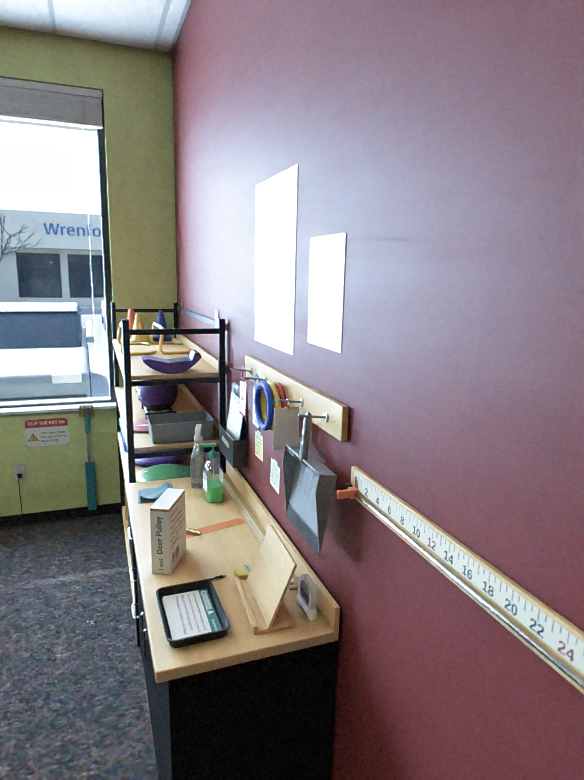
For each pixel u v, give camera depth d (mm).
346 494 1236
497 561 832
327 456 1441
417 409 1021
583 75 642
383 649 1200
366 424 1220
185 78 3117
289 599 1534
